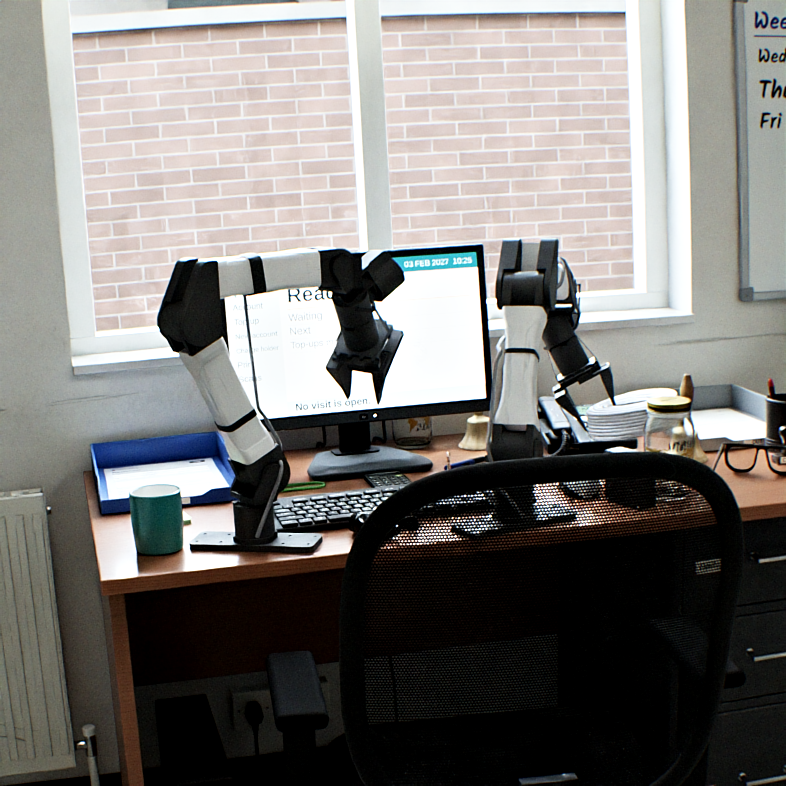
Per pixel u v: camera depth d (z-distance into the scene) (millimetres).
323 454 2652
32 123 2538
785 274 2856
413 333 2546
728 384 2878
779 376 2930
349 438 2642
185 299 1972
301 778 1909
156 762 2918
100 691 2855
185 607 2759
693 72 2721
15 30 2486
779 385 2936
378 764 1678
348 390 2269
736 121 2763
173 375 2710
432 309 2545
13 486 2713
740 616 2338
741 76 2721
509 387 2149
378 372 2182
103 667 2843
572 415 2429
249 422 2072
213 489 2400
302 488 2454
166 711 2616
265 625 2798
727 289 2857
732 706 2381
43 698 2741
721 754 2404
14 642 2700
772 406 2483
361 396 2549
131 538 2232
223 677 2893
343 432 2636
